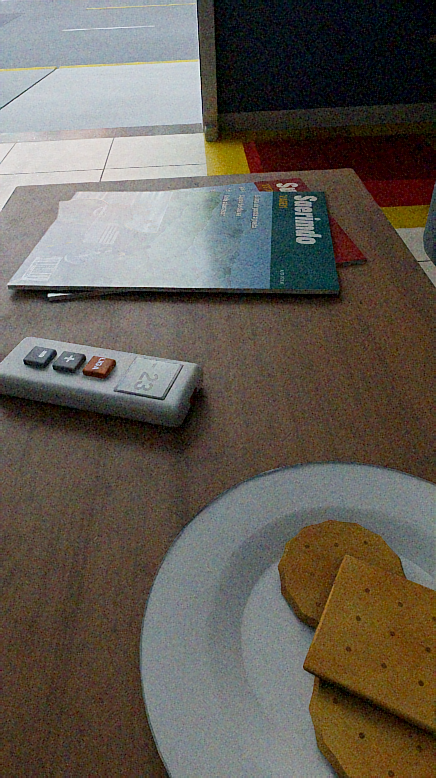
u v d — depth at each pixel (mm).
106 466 312
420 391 352
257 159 1988
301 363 378
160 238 519
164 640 221
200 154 2056
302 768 191
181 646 220
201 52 2002
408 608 226
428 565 251
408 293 443
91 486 301
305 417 337
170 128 2331
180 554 250
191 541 255
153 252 497
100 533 278
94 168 1977
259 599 243
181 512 286
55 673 226
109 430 334
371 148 2041
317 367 374
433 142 2070
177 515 285
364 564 242
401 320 414
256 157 2005
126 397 331
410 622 221
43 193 639
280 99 2198
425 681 203
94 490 299
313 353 386
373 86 2185
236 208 567
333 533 259
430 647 213
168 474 306
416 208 1610
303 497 275
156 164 1986
